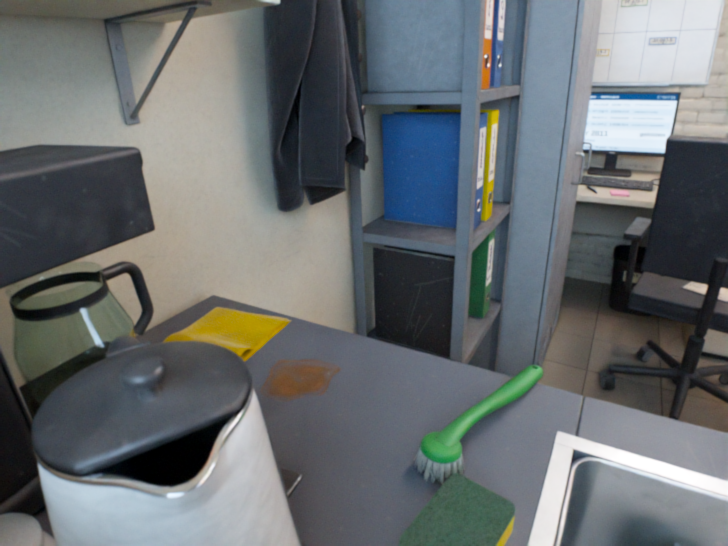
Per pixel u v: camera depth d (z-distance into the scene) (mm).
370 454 491
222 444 224
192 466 365
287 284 1116
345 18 890
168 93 743
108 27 633
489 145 1269
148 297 607
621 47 2363
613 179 2231
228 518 236
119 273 563
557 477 448
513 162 1499
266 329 737
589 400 554
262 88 928
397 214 1386
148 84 640
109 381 256
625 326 2383
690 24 2179
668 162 1346
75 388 253
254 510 254
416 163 1293
